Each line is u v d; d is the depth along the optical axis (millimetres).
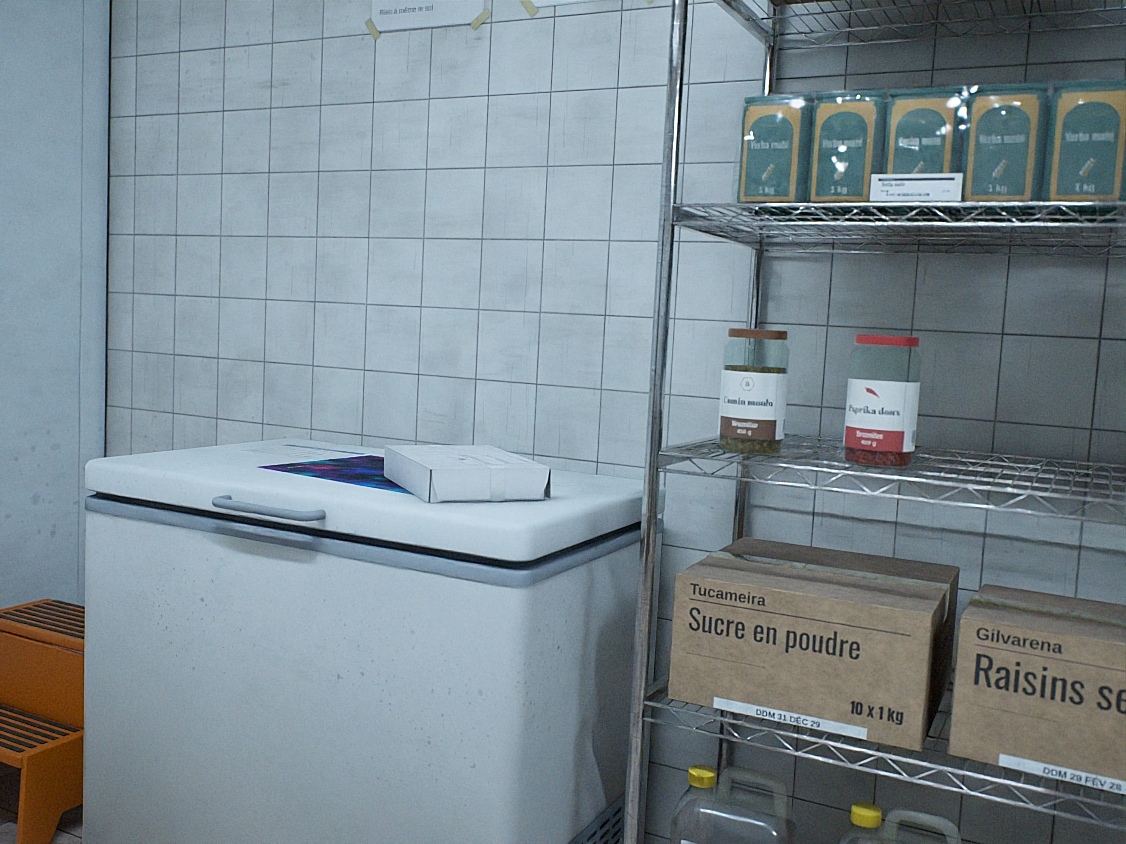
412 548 1645
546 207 2232
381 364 2447
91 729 1985
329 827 1738
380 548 1660
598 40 2157
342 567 1694
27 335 2638
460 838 1621
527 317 2268
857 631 1521
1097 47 1755
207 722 1849
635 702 1652
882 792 1986
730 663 1608
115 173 2800
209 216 2660
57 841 2250
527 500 1747
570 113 2194
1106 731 1390
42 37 2604
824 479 2001
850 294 1959
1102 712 1391
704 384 2097
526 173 2249
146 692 1913
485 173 2294
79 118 2715
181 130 2685
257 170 2581
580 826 1808
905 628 1492
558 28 2195
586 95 2176
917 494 1926
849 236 1932
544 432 2265
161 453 2084
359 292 2464
